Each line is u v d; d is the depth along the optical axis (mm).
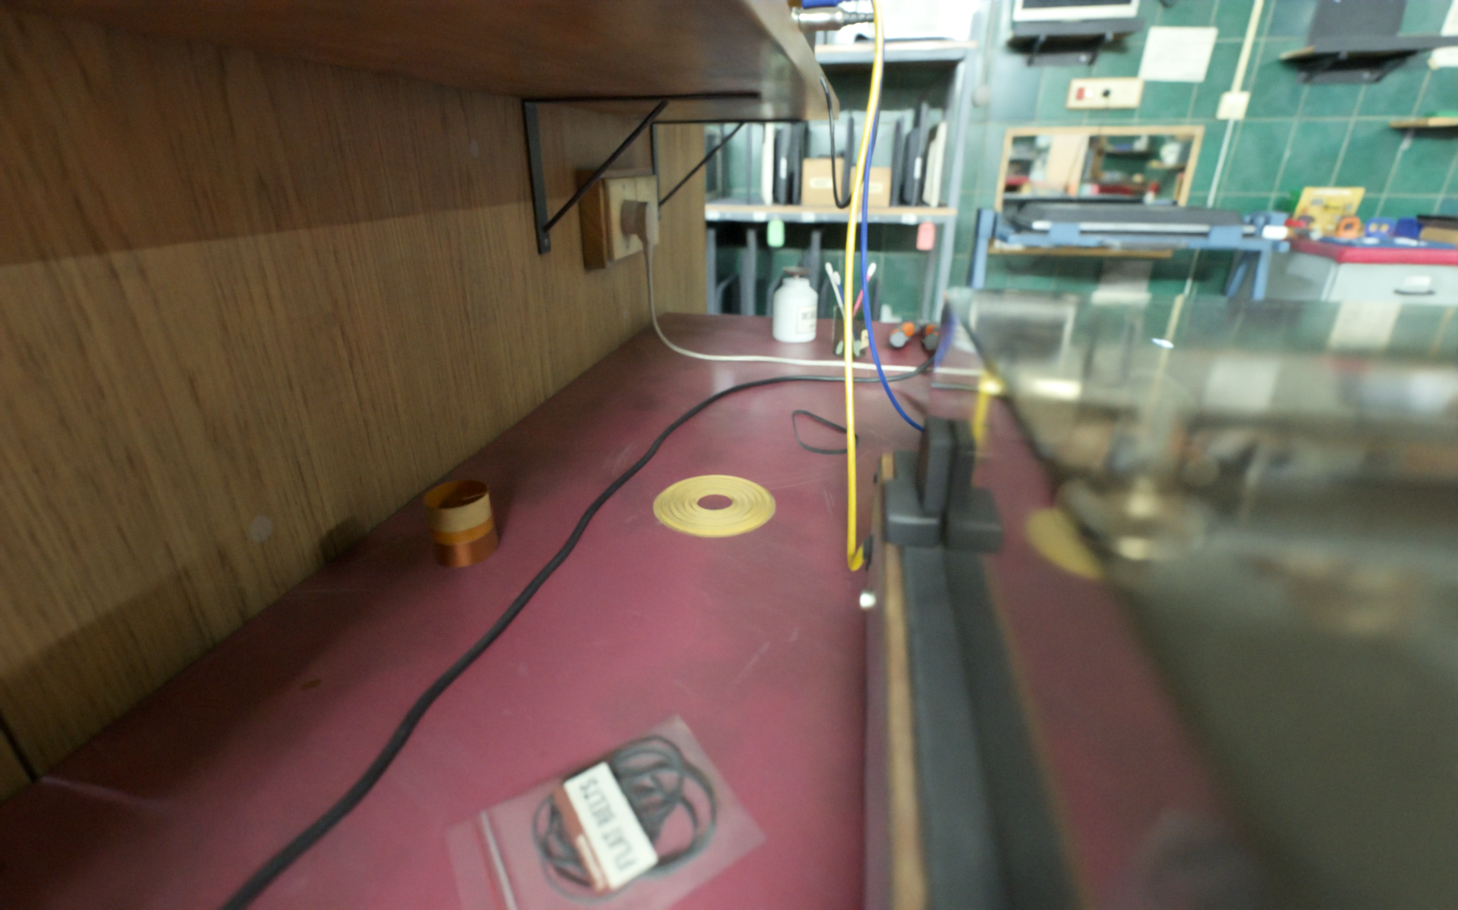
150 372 290
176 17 248
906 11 2683
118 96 269
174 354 299
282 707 291
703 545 413
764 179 2633
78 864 226
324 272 379
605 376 737
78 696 271
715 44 307
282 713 288
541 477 502
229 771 261
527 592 359
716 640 331
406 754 268
